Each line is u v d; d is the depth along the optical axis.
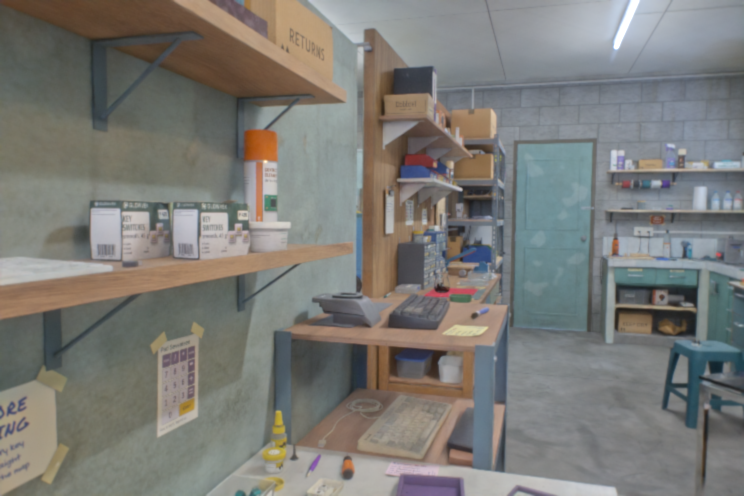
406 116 2.759
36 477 0.623
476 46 4.999
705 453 1.594
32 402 0.614
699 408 1.596
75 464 0.676
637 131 5.876
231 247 0.718
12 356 0.591
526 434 3.199
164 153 0.820
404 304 1.316
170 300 0.842
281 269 1.201
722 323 4.803
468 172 4.627
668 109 5.785
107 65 0.709
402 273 3.228
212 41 0.682
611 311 5.540
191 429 0.902
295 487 0.967
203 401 0.932
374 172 2.755
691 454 2.949
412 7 4.081
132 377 0.767
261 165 0.947
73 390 0.670
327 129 1.437
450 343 1.083
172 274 0.538
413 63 5.573
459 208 4.894
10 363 0.589
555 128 6.098
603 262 5.884
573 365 4.711
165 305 0.831
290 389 1.169
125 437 0.757
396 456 1.216
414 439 1.268
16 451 0.597
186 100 0.867
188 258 0.677
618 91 5.906
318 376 1.421
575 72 5.855
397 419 1.383
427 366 2.992
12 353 0.591
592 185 6.019
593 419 3.449
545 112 6.117
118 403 0.743
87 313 0.688
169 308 0.840
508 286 6.322
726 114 5.644
